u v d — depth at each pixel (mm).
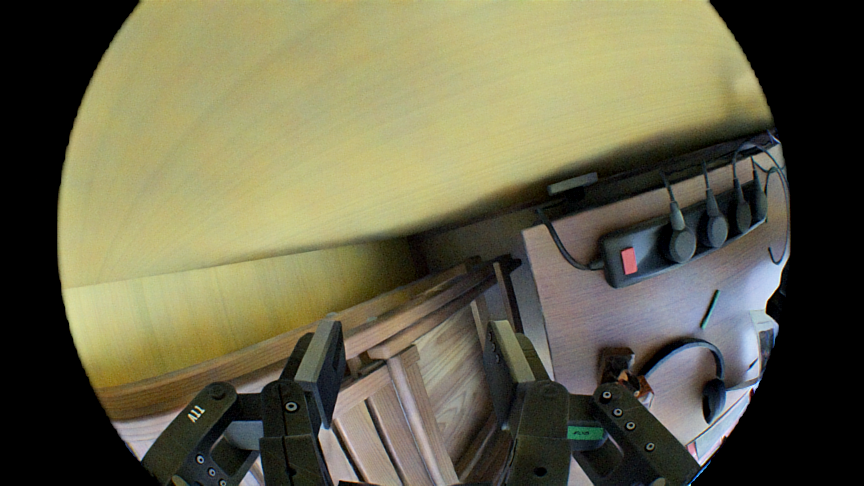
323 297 504
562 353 323
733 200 208
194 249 197
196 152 73
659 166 667
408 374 401
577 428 66
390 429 343
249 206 147
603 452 65
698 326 260
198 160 78
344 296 557
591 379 311
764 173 198
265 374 225
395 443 341
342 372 111
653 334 285
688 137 310
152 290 233
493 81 90
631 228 267
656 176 695
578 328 317
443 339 657
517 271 842
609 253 269
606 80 101
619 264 265
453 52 69
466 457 538
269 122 76
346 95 77
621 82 104
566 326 321
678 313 272
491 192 390
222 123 66
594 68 89
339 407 290
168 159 68
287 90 65
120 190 65
